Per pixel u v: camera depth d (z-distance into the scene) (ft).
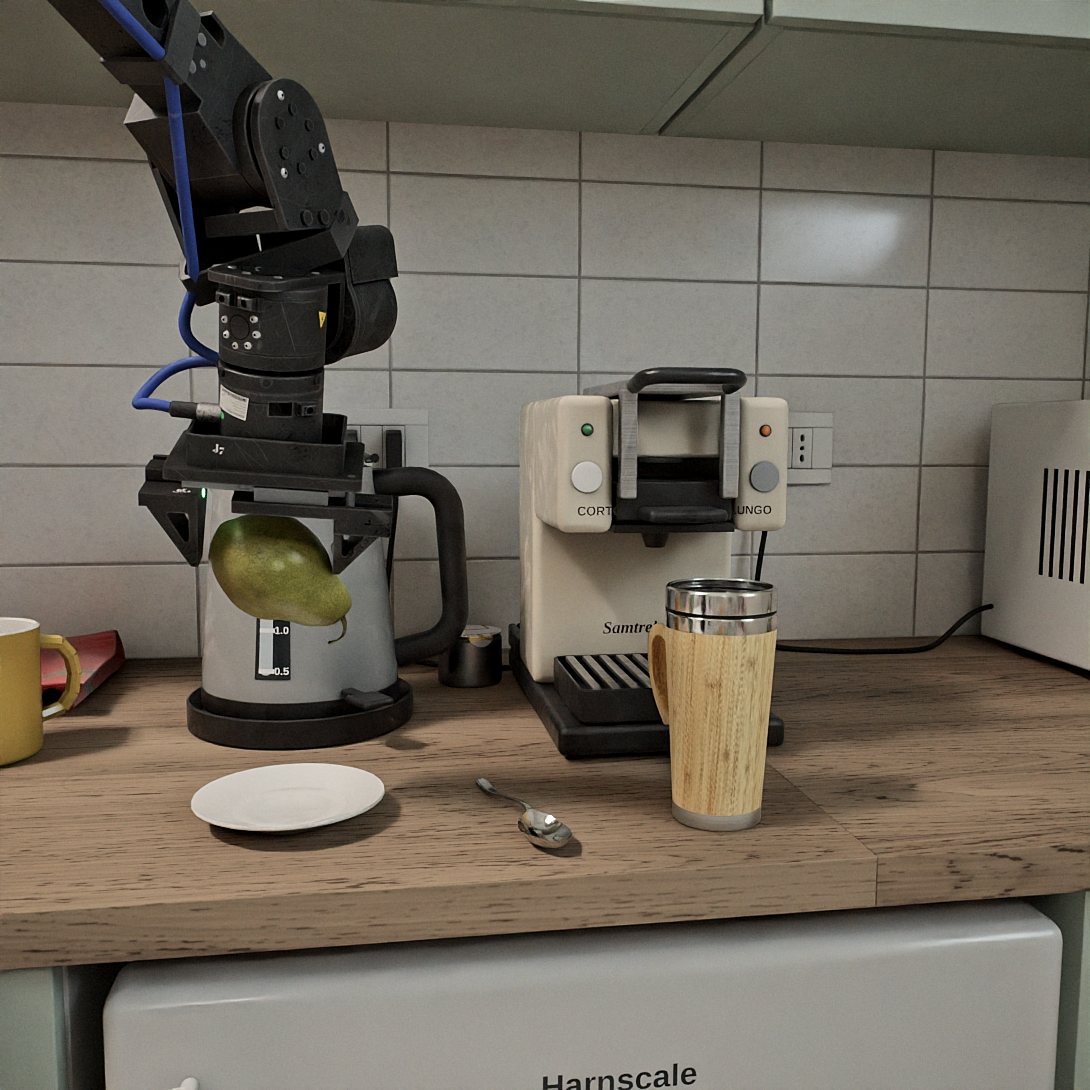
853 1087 2.014
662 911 1.884
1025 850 1.991
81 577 3.516
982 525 4.028
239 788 2.186
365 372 3.595
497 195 3.605
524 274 3.647
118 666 3.379
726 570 2.907
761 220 3.763
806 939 1.998
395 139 3.531
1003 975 2.042
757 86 3.145
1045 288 3.968
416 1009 1.856
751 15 2.629
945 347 3.928
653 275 3.721
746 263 3.771
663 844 1.993
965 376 3.953
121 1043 1.778
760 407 2.469
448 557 2.839
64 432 3.459
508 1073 1.897
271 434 1.875
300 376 1.868
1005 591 3.714
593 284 3.690
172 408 1.893
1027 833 2.057
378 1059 1.854
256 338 1.808
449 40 2.788
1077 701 3.079
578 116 3.452
